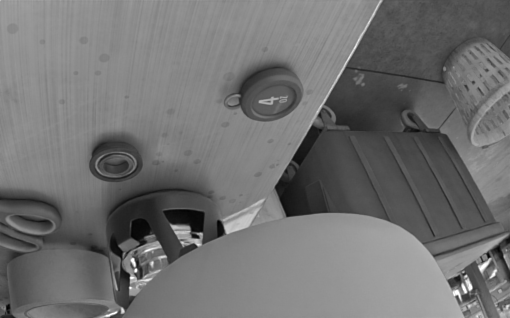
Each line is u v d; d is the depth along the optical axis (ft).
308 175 5.115
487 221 4.744
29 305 0.871
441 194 4.783
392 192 4.498
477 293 13.380
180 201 0.896
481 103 4.688
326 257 0.185
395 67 5.264
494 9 4.710
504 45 5.458
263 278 0.180
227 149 0.869
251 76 0.714
